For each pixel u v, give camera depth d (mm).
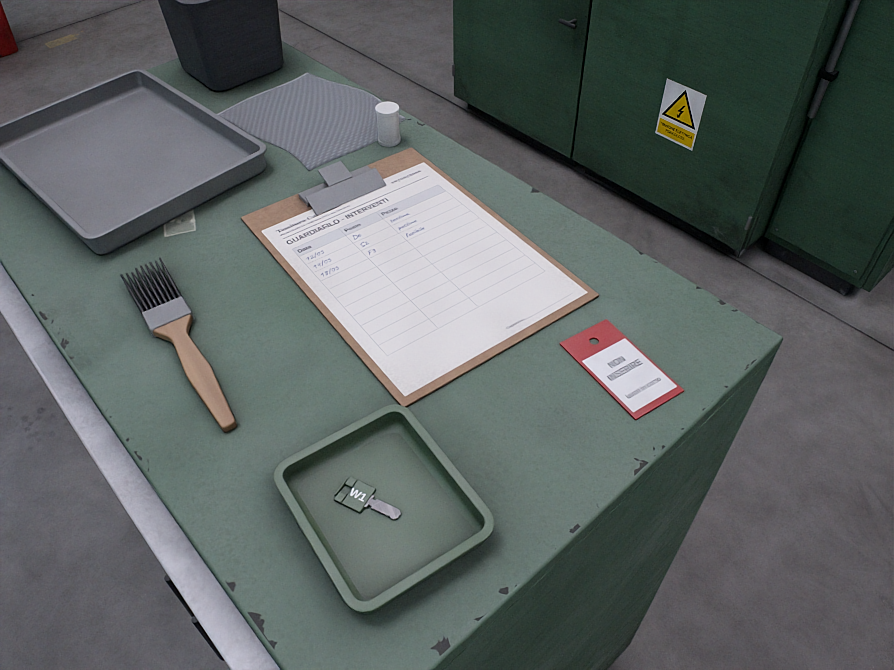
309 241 738
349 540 509
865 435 1574
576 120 2130
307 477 545
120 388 613
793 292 1891
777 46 1544
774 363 1723
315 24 3078
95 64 2876
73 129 901
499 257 716
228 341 649
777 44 1542
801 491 1483
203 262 724
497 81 2293
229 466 558
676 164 1922
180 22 914
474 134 2444
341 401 600
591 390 603
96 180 822
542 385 608
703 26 1654
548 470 551
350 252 725
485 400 598
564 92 2098
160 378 620
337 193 782
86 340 653
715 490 1490
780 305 1858
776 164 1721
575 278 693
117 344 649
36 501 1497
